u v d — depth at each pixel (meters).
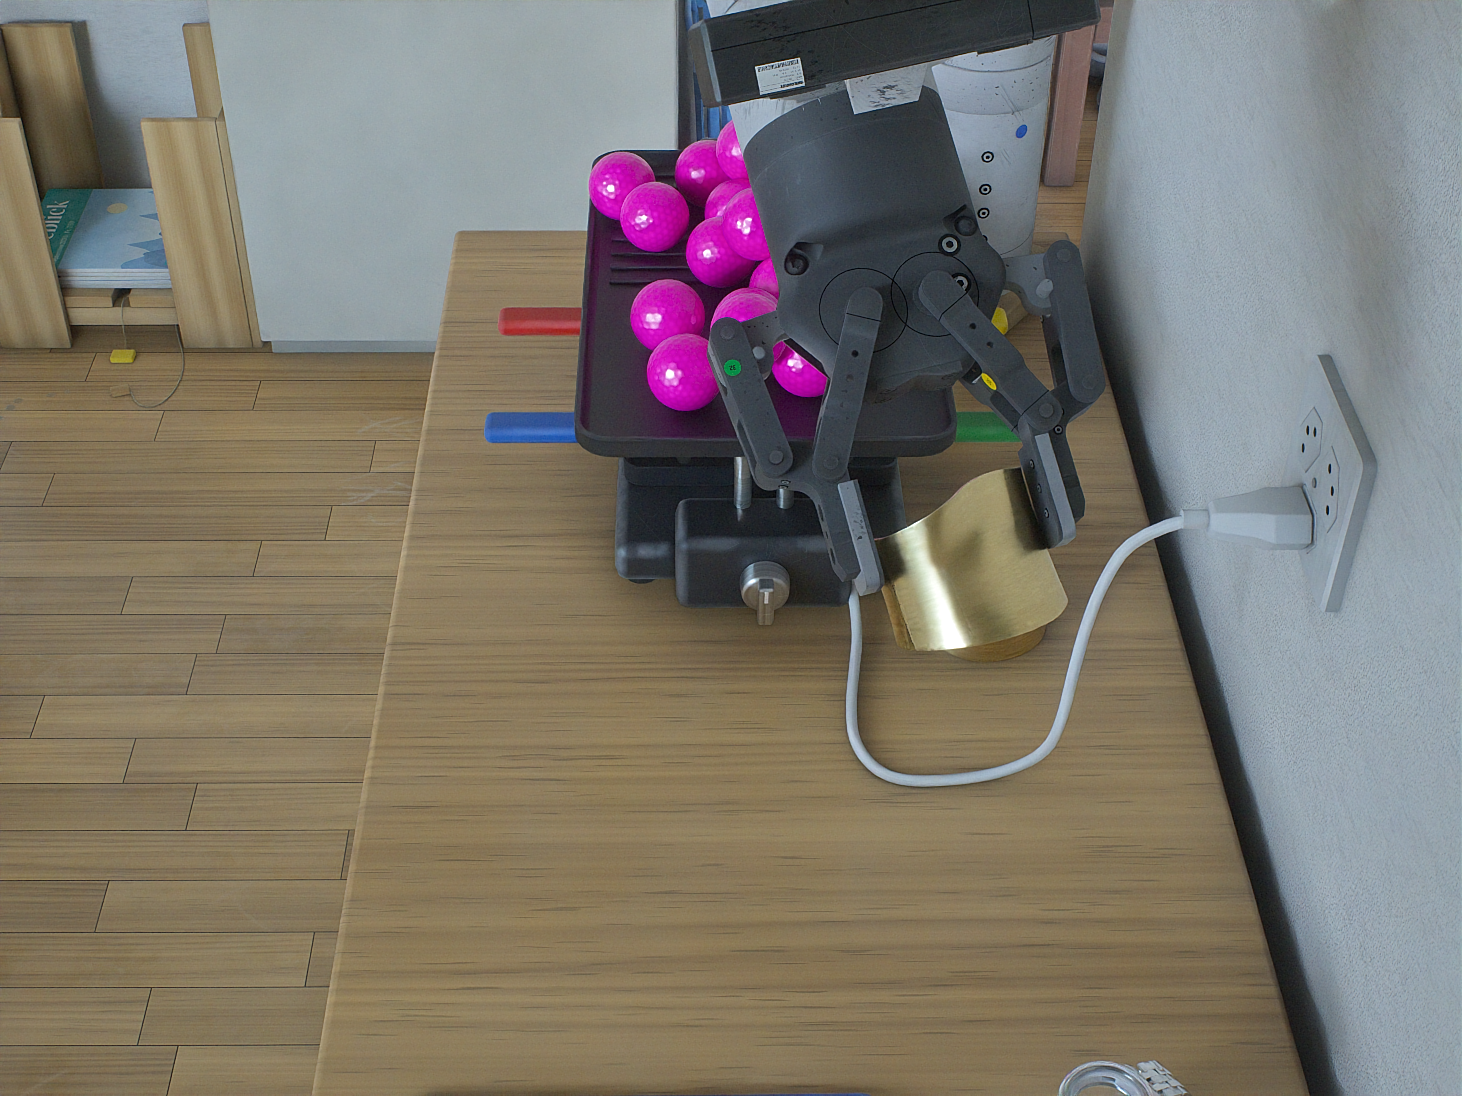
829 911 0.983
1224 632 1.114
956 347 0.705
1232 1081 0.909
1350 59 0.898
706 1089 0.903
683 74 2.970
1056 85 3.129
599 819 1.027
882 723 1.083
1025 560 0.696
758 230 1.147
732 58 0.602
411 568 1.177
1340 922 0.915
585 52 2.495
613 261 1.229
